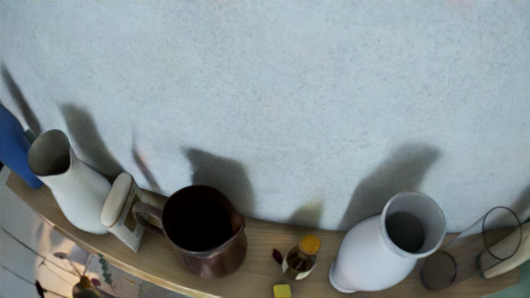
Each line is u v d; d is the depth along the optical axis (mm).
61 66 380
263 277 486
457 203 453
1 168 533
